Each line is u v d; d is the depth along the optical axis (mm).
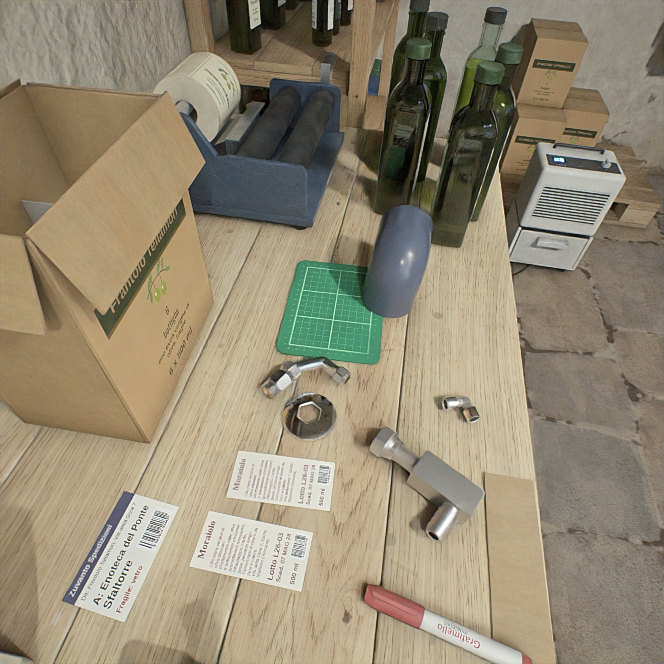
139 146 365
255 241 706
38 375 399
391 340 582
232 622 374
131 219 349
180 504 437
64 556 403
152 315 442
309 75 1027
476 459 478
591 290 1915
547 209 1742
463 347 579
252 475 458
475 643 356
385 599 373
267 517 431
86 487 444
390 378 543
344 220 750
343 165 867
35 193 454
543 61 1985
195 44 983
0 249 275
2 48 543
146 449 473
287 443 483
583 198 1681
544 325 1770
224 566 402
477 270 678
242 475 457
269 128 730
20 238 270
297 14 1274
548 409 1517
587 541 1241
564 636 1092
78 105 426
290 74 1031
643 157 2540
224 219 741
